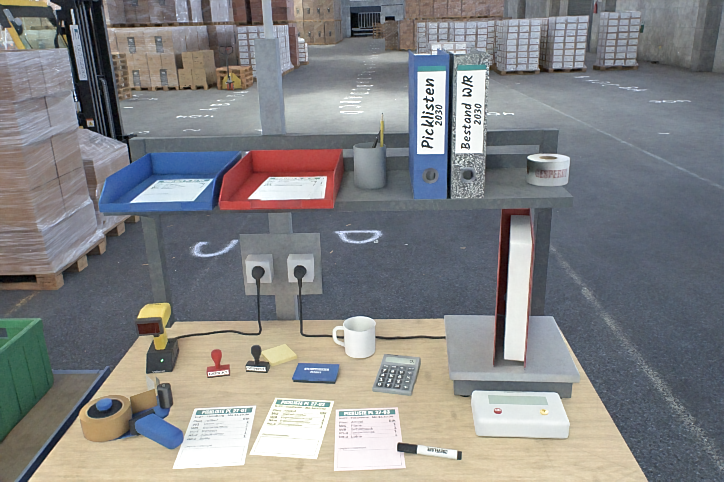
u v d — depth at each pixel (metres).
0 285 4.528
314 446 1.335
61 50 4.589
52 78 4.458
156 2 18.362
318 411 1.454
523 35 19.197
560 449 1.307
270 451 1.324
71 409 1.699
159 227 1.795
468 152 1.372
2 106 4.045
